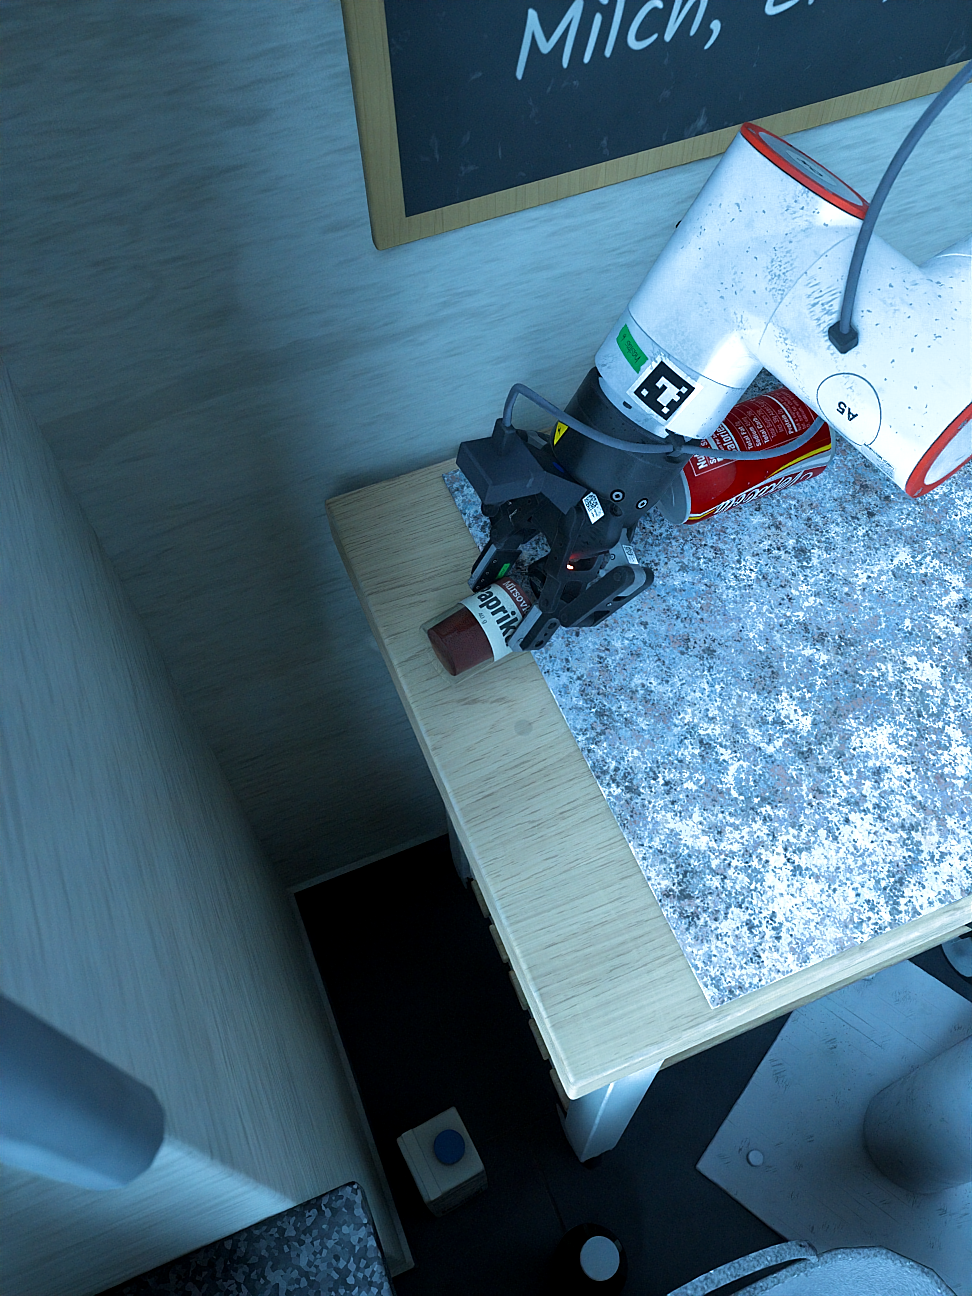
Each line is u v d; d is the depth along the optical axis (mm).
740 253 524
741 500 749
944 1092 1060
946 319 488
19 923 303
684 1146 1316
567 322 797
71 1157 201
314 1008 1196
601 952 622
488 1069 1368
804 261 509
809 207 508
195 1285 580
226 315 677
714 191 532
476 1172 1125
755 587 747
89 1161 209
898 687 703
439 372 787
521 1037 1387
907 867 640
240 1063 585
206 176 599
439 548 774
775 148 521
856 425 512
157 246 622
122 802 518
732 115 689
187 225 618
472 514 786
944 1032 1366
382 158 618
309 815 1282
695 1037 608
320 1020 1219
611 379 581
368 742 1194
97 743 509
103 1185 228
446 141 625
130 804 536
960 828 652
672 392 567
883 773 672
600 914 633
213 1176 459
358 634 1017
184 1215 503
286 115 589
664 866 644
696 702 701
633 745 686
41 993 301
